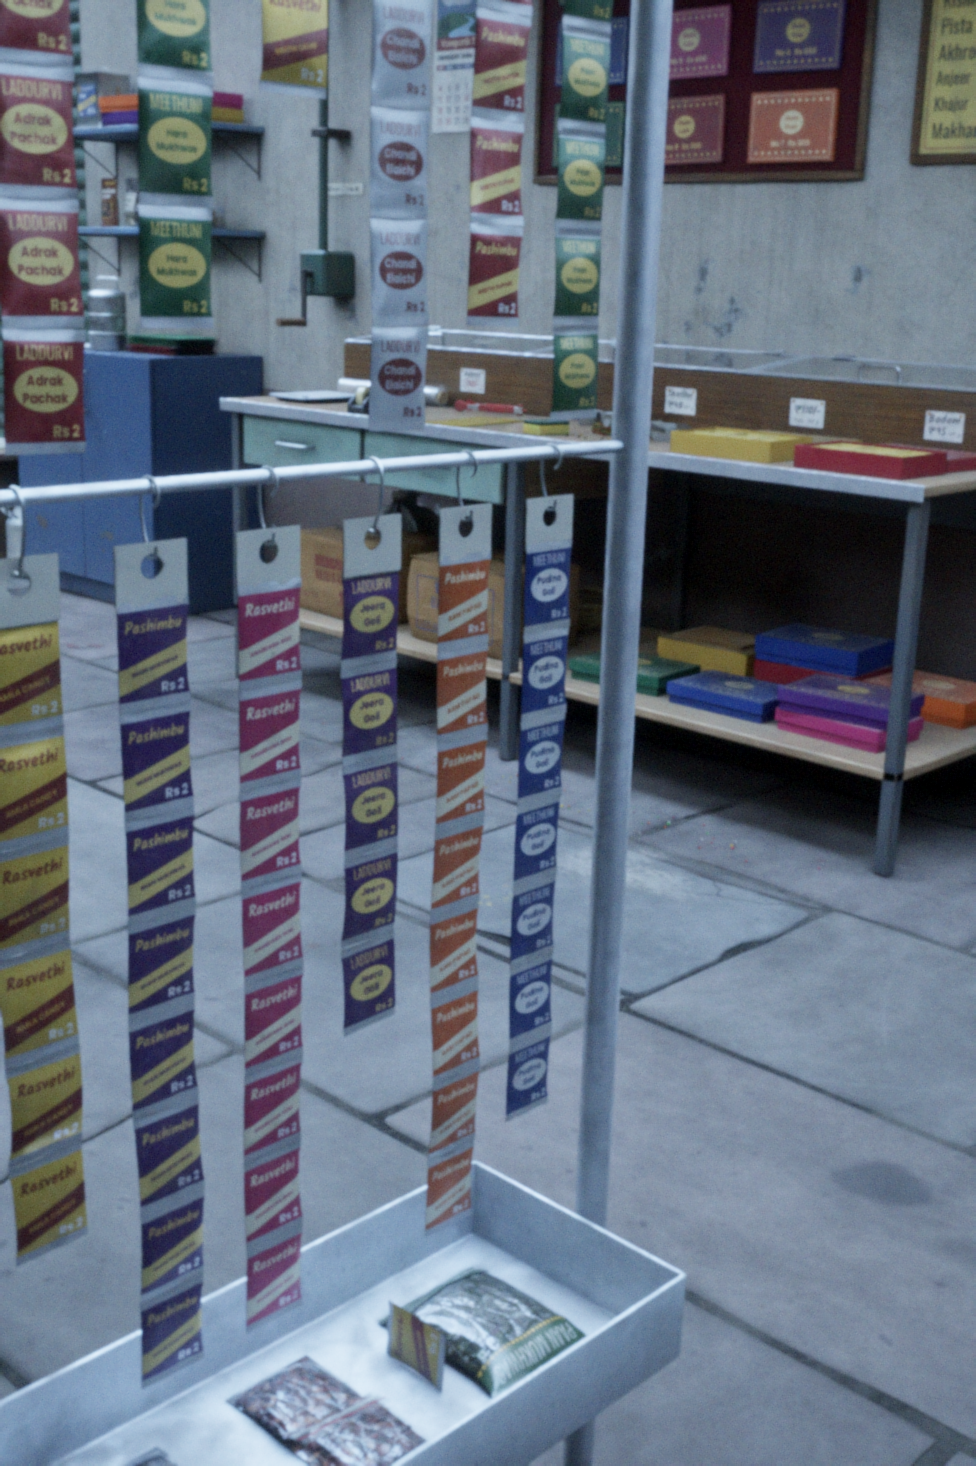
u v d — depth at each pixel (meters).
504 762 4.050
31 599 0.818
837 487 3.234
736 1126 2.353
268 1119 1.011
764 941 3.022
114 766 3.925
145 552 0.861
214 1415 1.134
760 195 4.126
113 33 5.872
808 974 2.872
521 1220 1.313
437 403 4.584
